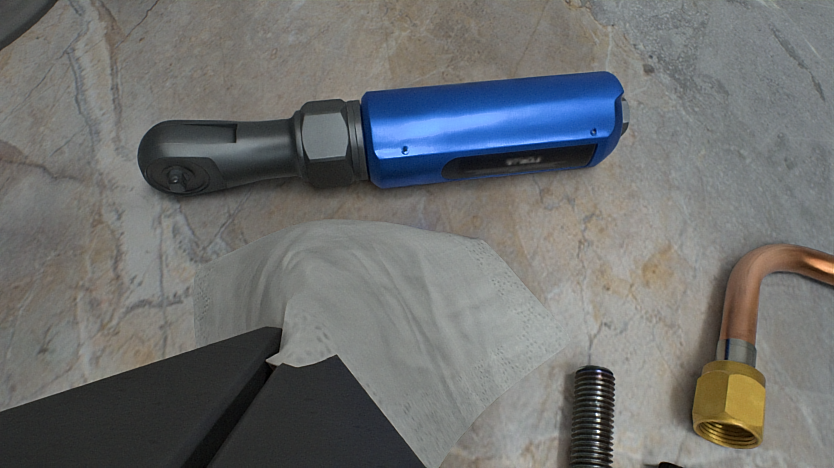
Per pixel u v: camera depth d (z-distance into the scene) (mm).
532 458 188
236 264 201
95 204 242
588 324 215
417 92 223
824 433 193
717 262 230
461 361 178
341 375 82
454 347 180
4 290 218
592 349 209
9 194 244
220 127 222
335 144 217
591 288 223
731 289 211
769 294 223
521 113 220
